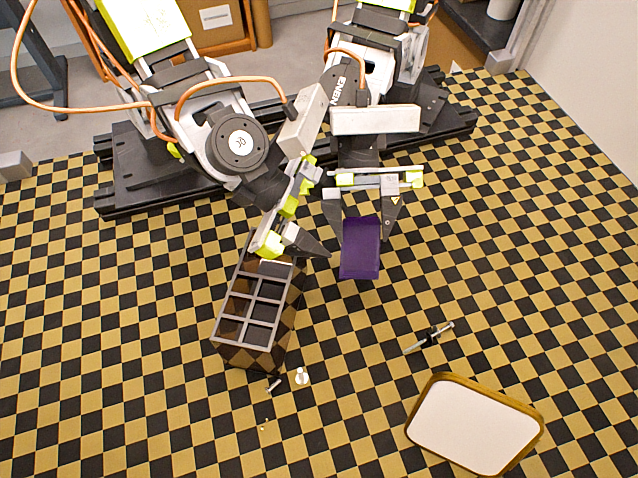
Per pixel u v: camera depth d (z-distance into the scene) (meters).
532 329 0.573
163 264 0.637
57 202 0.705
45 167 0.750
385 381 0.537
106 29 0.484
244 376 0.543
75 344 0.569
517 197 0.700
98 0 0.393
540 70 0.848
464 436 0.449
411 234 0.662
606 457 0.487
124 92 0.560
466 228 0.667
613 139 0.728
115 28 0.401
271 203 0.481
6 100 1.987
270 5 2.379
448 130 0.728
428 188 0.713
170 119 0.402
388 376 0.541
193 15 2.014
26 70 2.188
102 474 0.483
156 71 0.425
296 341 0.568
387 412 0.517
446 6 1.534
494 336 0.569
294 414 0.517
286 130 0.384
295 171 0.553
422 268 0.628
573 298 0.598
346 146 0.515
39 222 0.683
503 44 1.383
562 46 0.780
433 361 0.551
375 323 0.581
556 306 0.592
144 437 0.504
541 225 0.668
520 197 0.700
